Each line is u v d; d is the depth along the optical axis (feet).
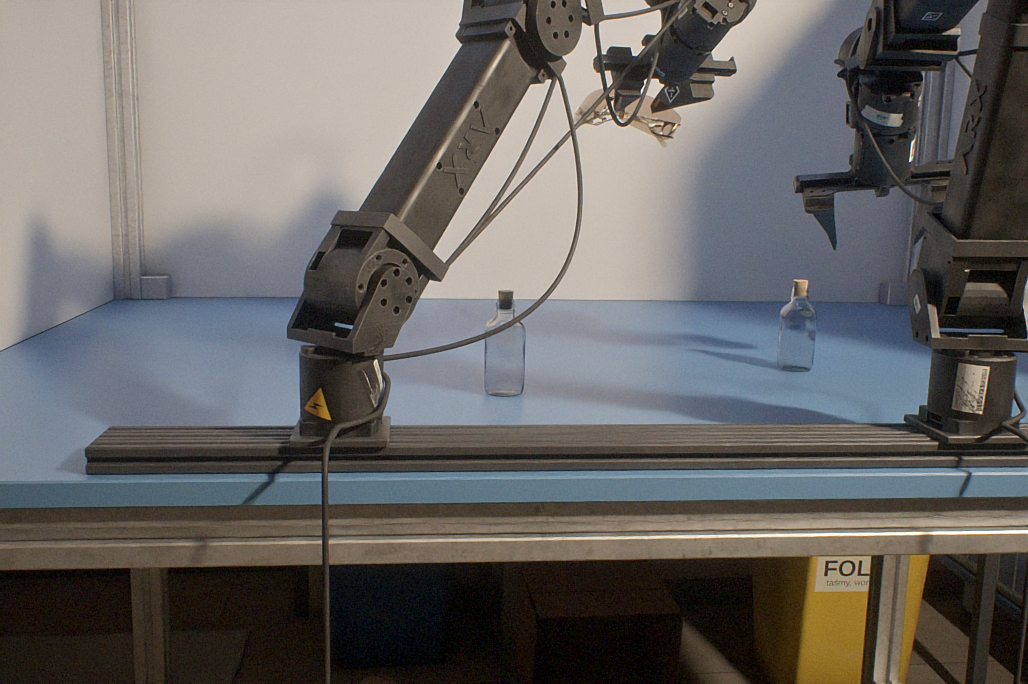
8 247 3.850
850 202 5.623
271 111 5.251
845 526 2.557
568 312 5.089
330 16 5.198
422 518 2.412
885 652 5.949
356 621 7.332
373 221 2.390
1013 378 2.522
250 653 7.632
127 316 4.668
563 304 5.380
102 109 5.004
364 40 5.234
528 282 5.531
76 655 7.508
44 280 4.227
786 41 5.437
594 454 2.435
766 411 3.082
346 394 2.350
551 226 5.490
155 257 5.323
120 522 2.345
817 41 5.453
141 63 5.152
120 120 5.093
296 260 5.394
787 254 5.640
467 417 2.934
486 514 2.425
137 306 4.989
